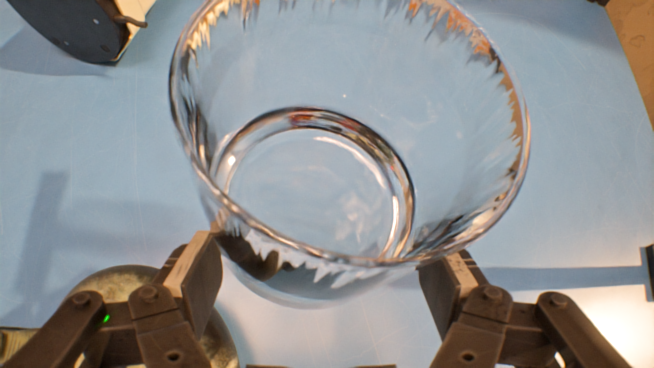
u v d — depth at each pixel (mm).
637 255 308
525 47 413
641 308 285
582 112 378
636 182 345
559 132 362
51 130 329
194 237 122
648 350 268
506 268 299
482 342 68
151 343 65
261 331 269
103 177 312
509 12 440
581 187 336
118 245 288
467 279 101
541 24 438
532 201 326
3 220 285
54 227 288
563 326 76
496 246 307
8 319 250
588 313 283
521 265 300
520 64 399
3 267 267
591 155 354
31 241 280
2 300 256
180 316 82
